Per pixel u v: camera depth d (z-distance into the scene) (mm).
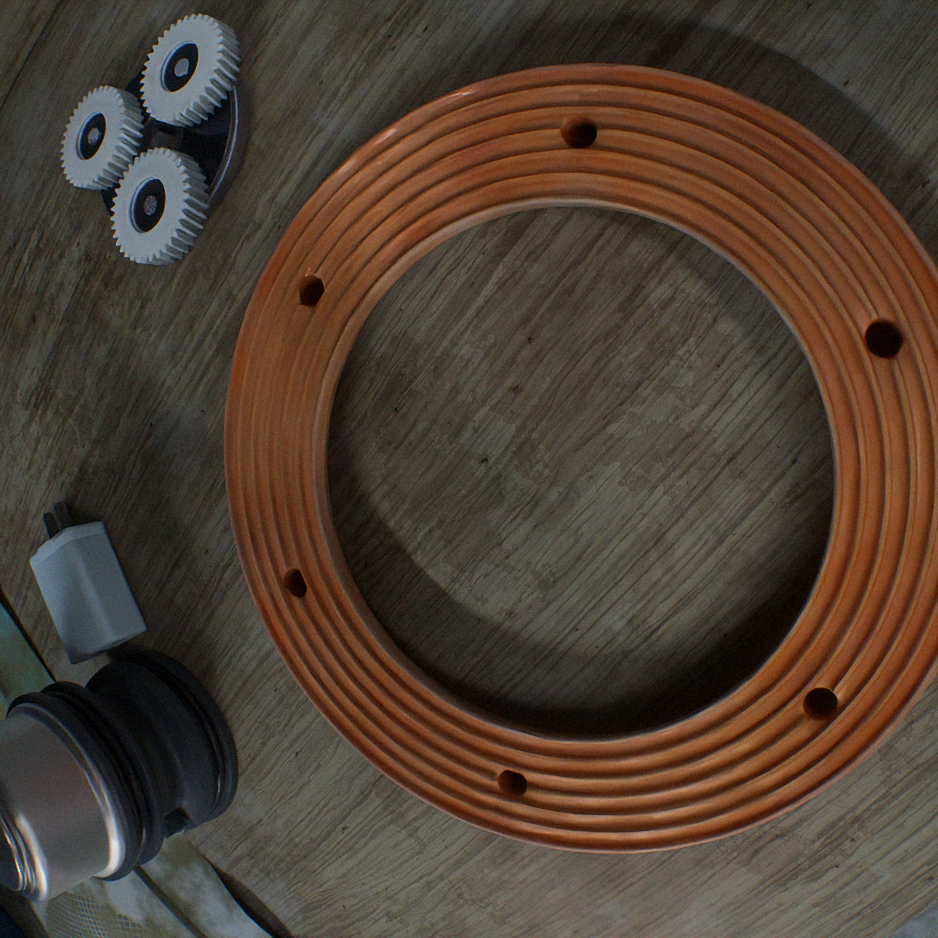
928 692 202
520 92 214
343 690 263
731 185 195
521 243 241
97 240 323
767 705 205
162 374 311
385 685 257
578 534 244
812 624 198
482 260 247
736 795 211
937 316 176
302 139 271
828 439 209
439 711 249
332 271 248
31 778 234
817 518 213
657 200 204
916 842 205
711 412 223
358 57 258
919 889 205
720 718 211
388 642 255
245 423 271
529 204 218
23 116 347
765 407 216
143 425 319
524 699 258
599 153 207
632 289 228
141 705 304
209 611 314
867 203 181
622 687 243
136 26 305
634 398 232
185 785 301
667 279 224
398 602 274
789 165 188
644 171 204
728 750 210
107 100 280
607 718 246
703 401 223
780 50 201
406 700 254
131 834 256
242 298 289
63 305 337
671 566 232
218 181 277
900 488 185
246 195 284
